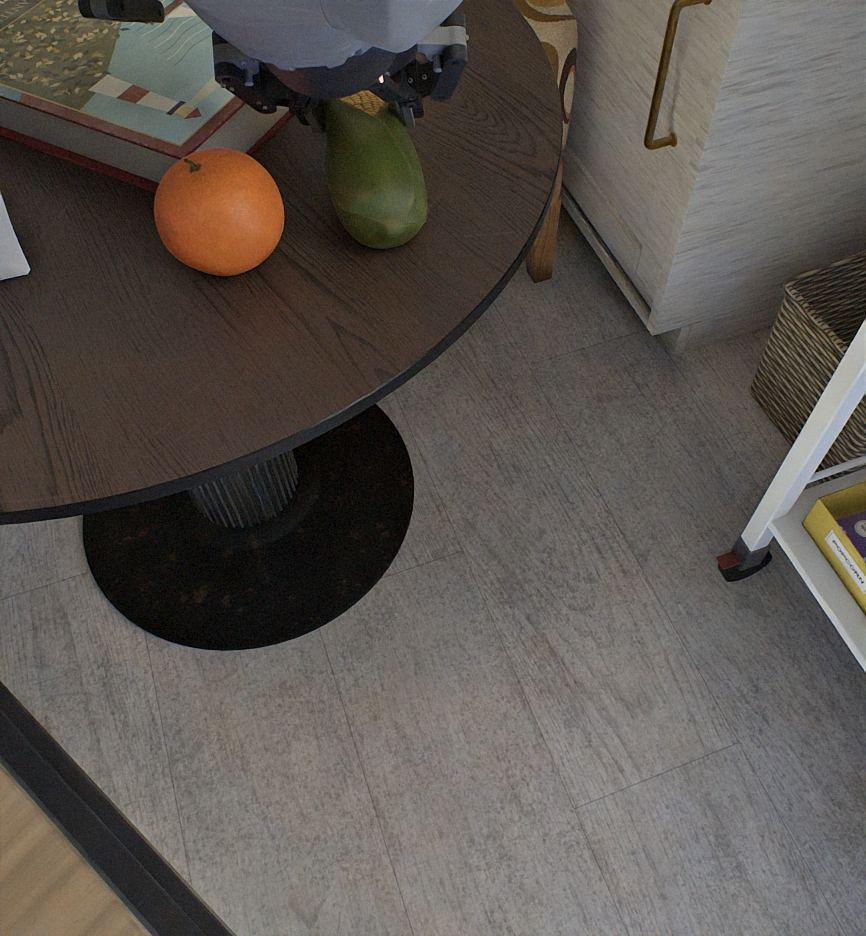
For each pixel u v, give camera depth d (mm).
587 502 1068
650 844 848
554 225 1188
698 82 877
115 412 469
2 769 484
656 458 1102
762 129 900
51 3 632
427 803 875
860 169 1010
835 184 1016
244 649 962
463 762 897
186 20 615
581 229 1249
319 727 921
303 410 467
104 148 571
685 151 939
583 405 1152
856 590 812
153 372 485
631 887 827
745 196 976
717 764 889
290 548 1013
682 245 1007
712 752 896
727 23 794
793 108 891
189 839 862
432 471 1099
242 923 819
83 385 481
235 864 848
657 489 1076
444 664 956
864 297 1085
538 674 947
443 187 567
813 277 1001
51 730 926
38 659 972
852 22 826
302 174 578
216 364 487
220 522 1014
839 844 844
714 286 1096
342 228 547
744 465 1092
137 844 736
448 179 571
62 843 458
